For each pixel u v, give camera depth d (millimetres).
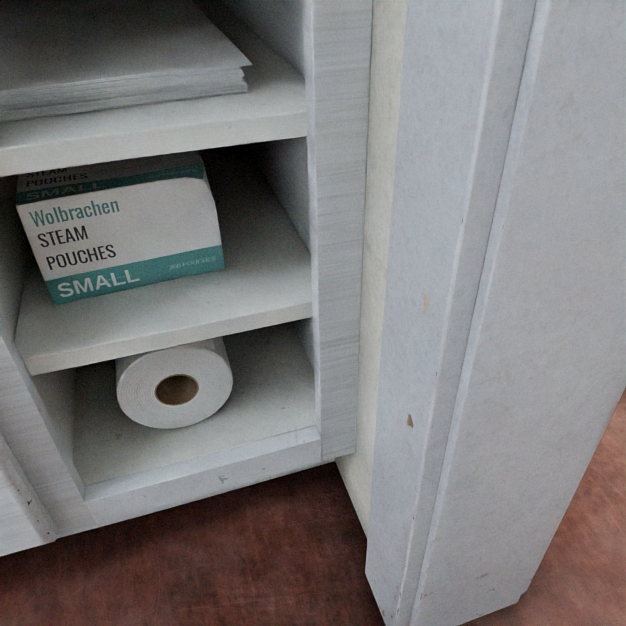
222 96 392
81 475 524
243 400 597
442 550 424
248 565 595
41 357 417
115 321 449
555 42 197
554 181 236
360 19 326
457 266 258
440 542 414
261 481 676
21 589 575
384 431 416
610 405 371
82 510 507
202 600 566
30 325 446
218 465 532
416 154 272
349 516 640
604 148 234
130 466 532
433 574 446
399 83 312
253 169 680
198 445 551
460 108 226
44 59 403
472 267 262
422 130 261
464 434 335
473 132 221
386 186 359
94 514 516
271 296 474
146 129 343
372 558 539
